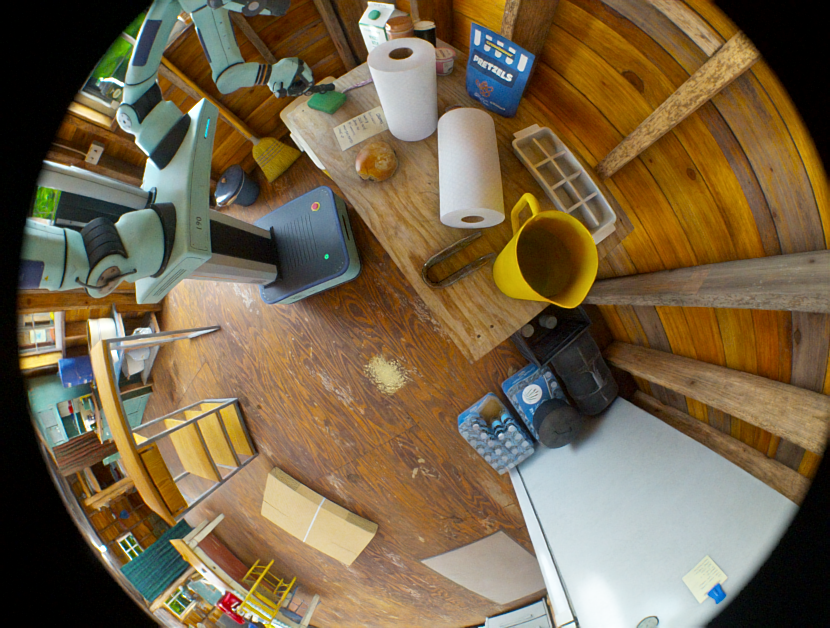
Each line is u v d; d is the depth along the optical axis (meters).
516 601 1.396
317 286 1.153
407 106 0.397
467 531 1.380
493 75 0.399
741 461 0.310
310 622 1.656
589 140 0.578
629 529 0.449
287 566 1.531
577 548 0.526
